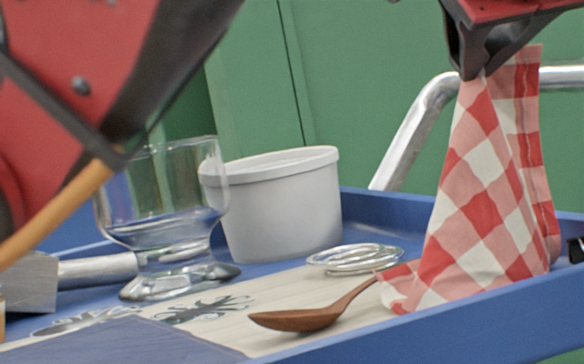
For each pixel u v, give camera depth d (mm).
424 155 1511
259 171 1076
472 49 811
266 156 1174
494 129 837
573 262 806
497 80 870
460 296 788
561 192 1584
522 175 882
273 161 1175
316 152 1160
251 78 1417
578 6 807
